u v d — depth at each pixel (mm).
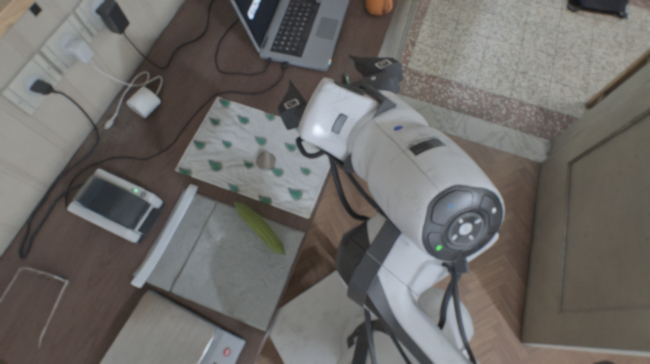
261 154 977
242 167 977
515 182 1779
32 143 870
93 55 953
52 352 797
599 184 1319
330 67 1114
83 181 956
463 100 1964
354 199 1733
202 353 764
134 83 1080
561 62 2075
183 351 765
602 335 1073
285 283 861
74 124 968
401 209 279
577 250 1327
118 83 1068
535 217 1687
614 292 1093
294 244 897
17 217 897
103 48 976
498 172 1799
